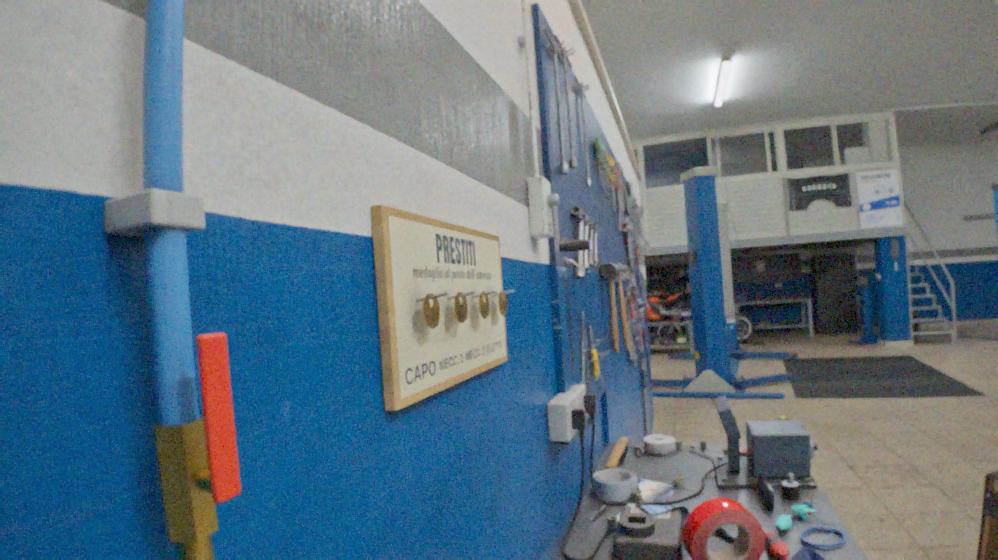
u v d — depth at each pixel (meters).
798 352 8.548
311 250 0.406
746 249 11.003
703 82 6.823
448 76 0.687
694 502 1.186
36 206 0.214
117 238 0.254
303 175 0.401
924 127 9.042
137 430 0.258
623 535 0.934
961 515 2.333
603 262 1.926
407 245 0.525
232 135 0.334
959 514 2.349
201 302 0.305
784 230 8.740
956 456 3.129
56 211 0.223
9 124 0.200
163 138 0.244
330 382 0.418
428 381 0.549
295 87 0.396
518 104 1.010
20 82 0.203
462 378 0.635
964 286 10.148
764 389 5.920
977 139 9.819
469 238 0.685
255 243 0.350
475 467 0.692
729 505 0.857
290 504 0.363
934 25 5.018
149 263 0.242
